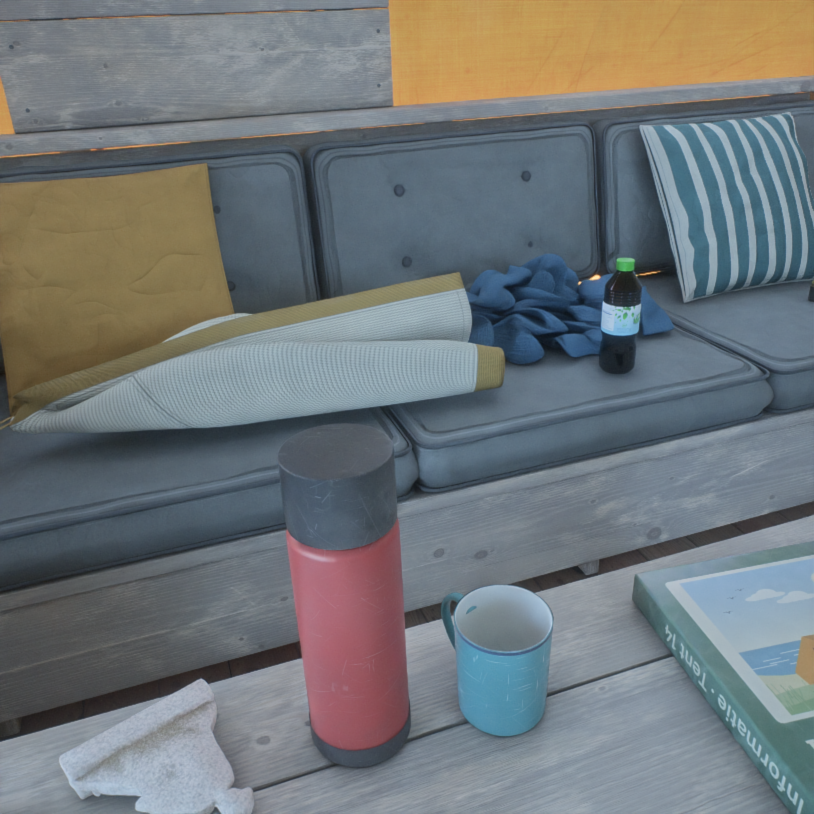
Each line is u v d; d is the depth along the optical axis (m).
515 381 1.362
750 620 0.685
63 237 1.313
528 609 0.647
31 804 0.587
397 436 1.209
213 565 1.148
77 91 1.490
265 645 1.242
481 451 1.212
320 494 0.493
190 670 1.213
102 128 1.522
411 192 1.639
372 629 0.546
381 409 1.316
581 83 1.974
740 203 1.694
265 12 1.667
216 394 1.152
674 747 0.609
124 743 0.589
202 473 1.130
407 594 1.300
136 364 1.165
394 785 0.588
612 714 0.641
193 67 1.540
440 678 0.685
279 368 1.166
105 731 0.597
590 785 0.582
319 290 1.658
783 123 1.802
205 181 1.444
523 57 1.900
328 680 0.566
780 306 1.637
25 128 1.485
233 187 1.516
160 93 1.539
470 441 1.203
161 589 1.135
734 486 1.468
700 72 2.086
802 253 1.747
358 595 0.529
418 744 0.622
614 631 0.730
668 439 1.344
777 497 1.524
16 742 0.641
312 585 0.530
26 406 1.106
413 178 1.634
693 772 0.588
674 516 1.445
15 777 0.610
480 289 1.469
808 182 1.794
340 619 0.536
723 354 1.447
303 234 1.588
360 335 1.229
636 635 0.724
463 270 1.713
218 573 1.157
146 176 1.405
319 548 0.513
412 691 0.673
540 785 0.583
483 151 1.670
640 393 1.308
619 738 0.619
